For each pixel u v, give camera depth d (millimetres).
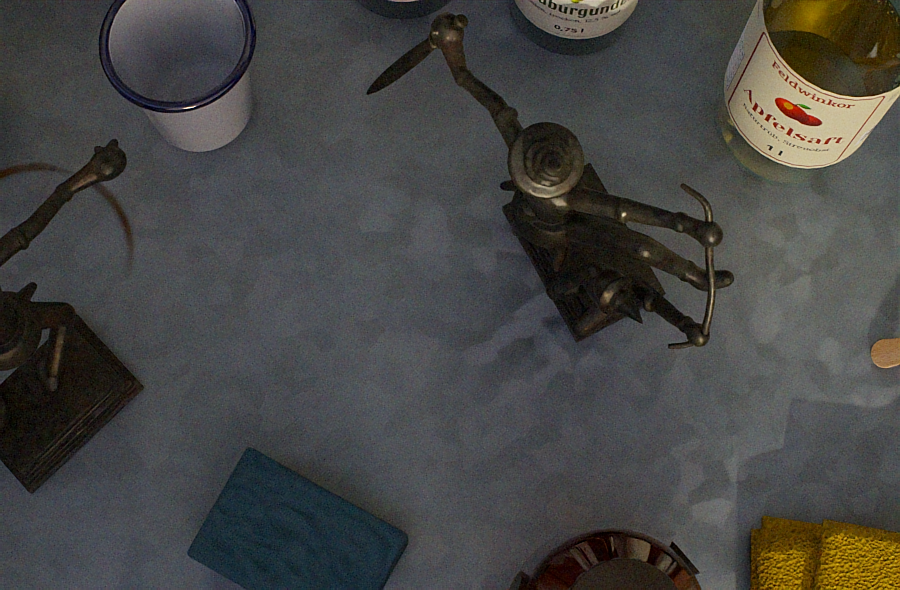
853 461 798
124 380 793
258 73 853
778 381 809
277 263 824
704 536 788
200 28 816
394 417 803
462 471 796
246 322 816
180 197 834
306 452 798
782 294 821
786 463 797
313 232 829
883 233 830
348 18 862
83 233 828
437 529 788
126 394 798
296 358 811
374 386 807
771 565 768
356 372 809
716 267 825
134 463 796
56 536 786
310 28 860
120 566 782
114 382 780
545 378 809
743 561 784
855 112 716
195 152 840
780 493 793
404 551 785
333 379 808
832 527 766
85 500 791
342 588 745
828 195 836
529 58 856
